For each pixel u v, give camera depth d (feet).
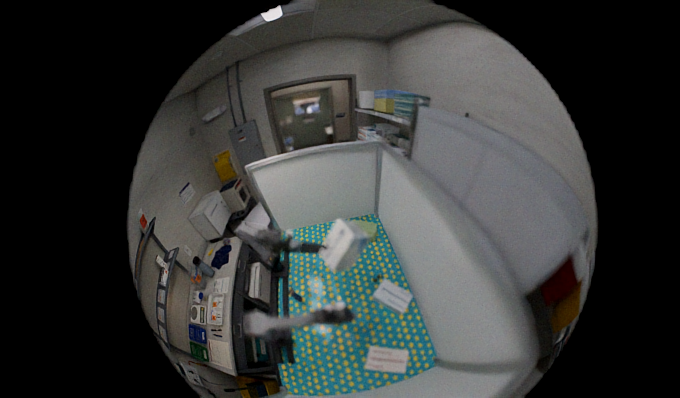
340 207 3.971
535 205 0.669
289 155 2.524
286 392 1.272
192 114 1.798
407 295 2.539
